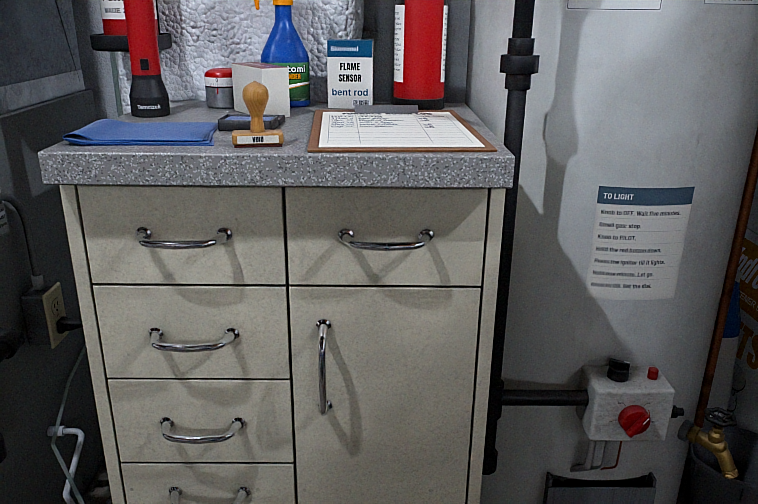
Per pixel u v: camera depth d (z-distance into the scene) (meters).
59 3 1.425
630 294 1.076
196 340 0.899
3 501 1.194
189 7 1.136
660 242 1.046
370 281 0.870
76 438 1.489
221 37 1.157
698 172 1.016
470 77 1.176
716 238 1.091
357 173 0.777
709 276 1.117
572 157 1.023
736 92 0.992
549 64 1.000
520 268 1.130
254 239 0.848
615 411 1.068
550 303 1.116
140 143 0.806
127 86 1.184
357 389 0.929
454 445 0.964
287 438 0.957
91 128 0.845
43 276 1.334
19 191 1.241
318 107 1.119
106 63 1.600
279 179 0.779
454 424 0.951
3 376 1.191
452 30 1.578
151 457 0.968
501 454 1.271
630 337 1.105
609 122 0.986
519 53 0.890
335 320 0.890
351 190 0.825
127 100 1.195
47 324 1.254
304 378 0.922
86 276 0.864
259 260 0.858
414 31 1.051
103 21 1.060
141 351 0.905
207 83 1.086
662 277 1.070
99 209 0.832
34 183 1.296
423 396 0.934
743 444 1.499
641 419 1.044
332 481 0.986
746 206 1.279
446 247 0.853
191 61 1.170
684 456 1.305
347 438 0.958
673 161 0.999
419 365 0.916
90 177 0.776
